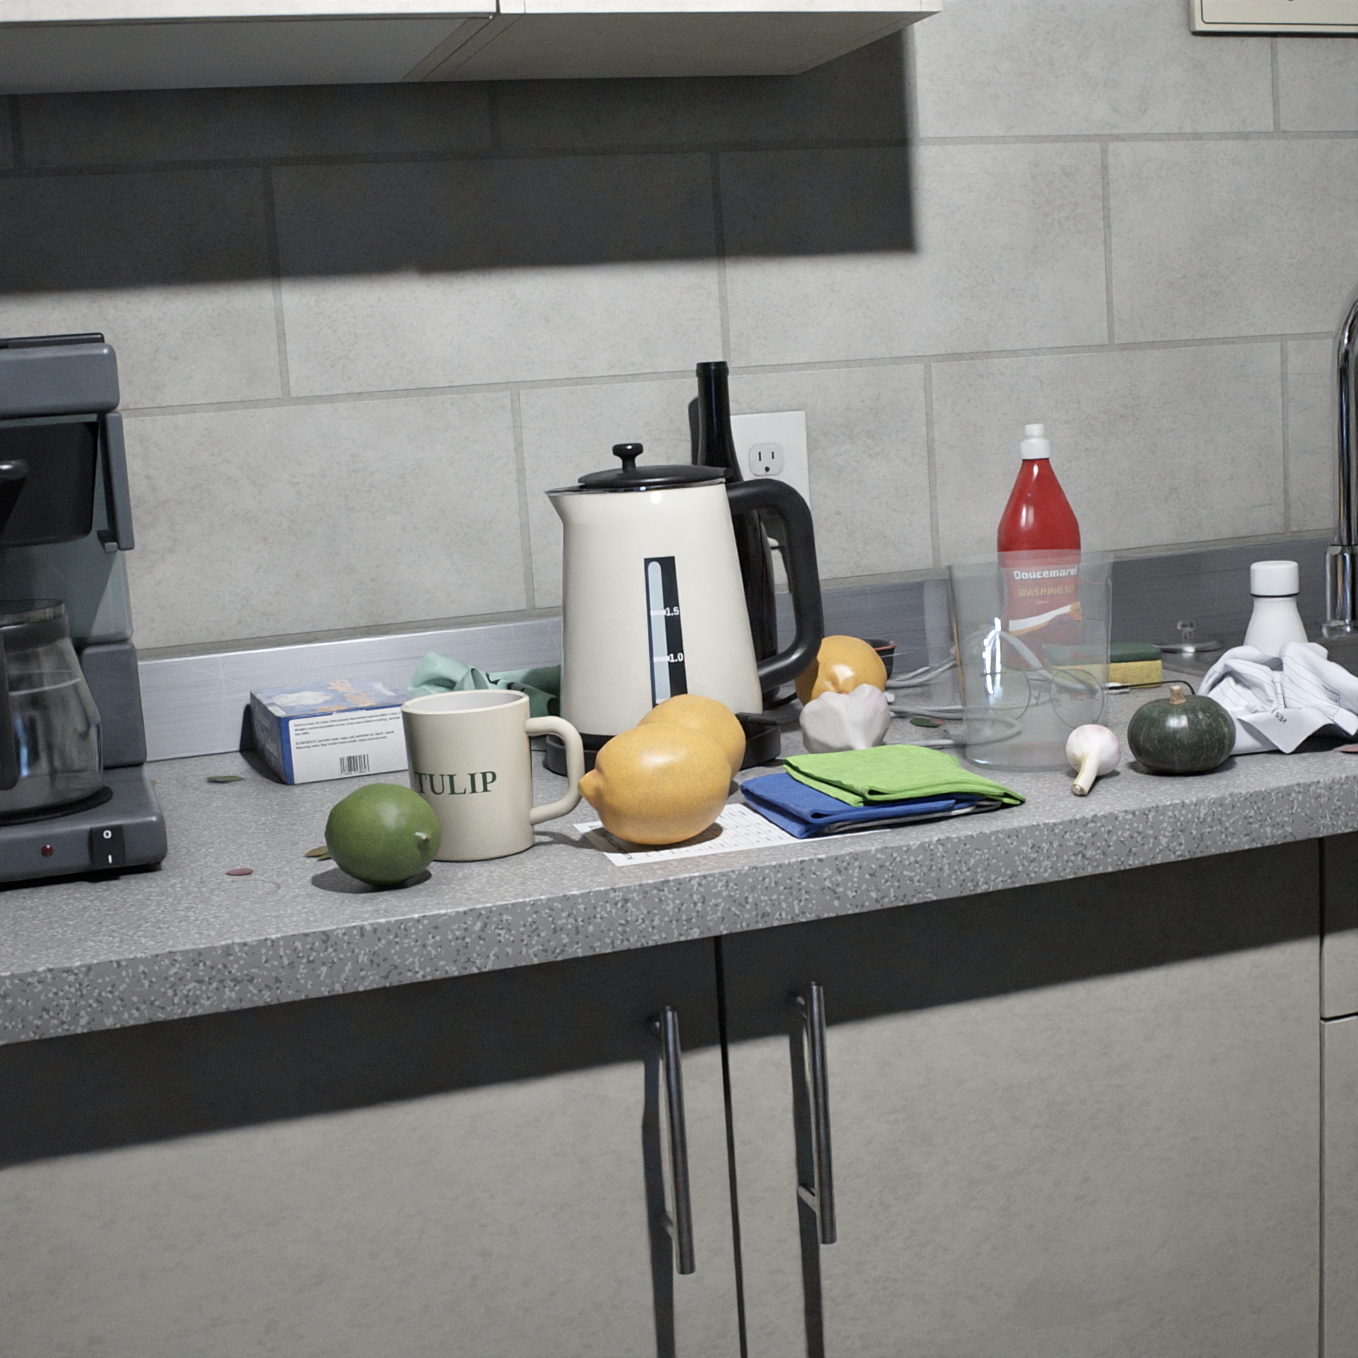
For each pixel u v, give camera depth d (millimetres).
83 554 1624
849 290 1812
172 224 1615
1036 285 1873
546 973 1184
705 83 1745
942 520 1871
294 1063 1141
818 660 1585
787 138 1775
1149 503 1941
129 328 1614
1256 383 1964
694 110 1744
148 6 1295
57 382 1201
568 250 1724
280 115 1631
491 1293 1198
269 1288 1152
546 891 1145
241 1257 1145
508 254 1707
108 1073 1107
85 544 1624
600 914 1148
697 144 1749
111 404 1214
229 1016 1125
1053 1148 1314
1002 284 1861
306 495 1678
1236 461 1967
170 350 1627
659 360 1763
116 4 1289
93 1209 1113
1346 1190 1399
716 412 1709
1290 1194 1384
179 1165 1126
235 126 1621
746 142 1763
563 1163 1202
